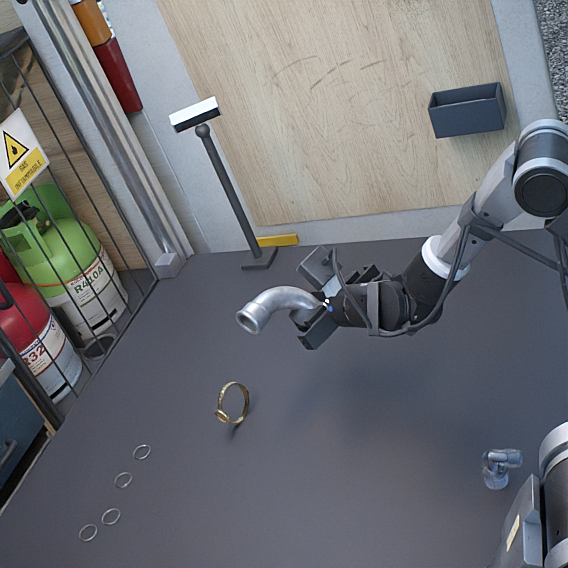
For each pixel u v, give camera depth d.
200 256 1.658
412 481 0.979
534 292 1.150
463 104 1.453
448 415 1.039
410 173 1.688
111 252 2.266
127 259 2.257
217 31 1.656
